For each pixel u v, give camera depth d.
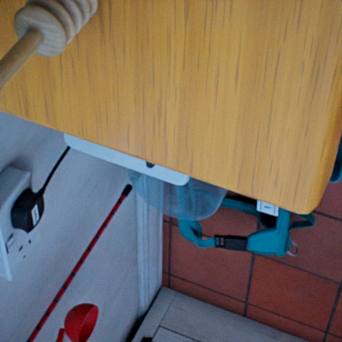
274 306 1.967
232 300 2.022
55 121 0.357
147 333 2.011
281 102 0.296
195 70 0.303
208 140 0.325
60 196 1.349
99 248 1.616
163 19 0.292
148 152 0.345
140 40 0.304
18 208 1.106
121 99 0.330
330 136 0.303
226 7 0.277
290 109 0.296
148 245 1.886
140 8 0.293
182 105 0.318
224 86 0.302
